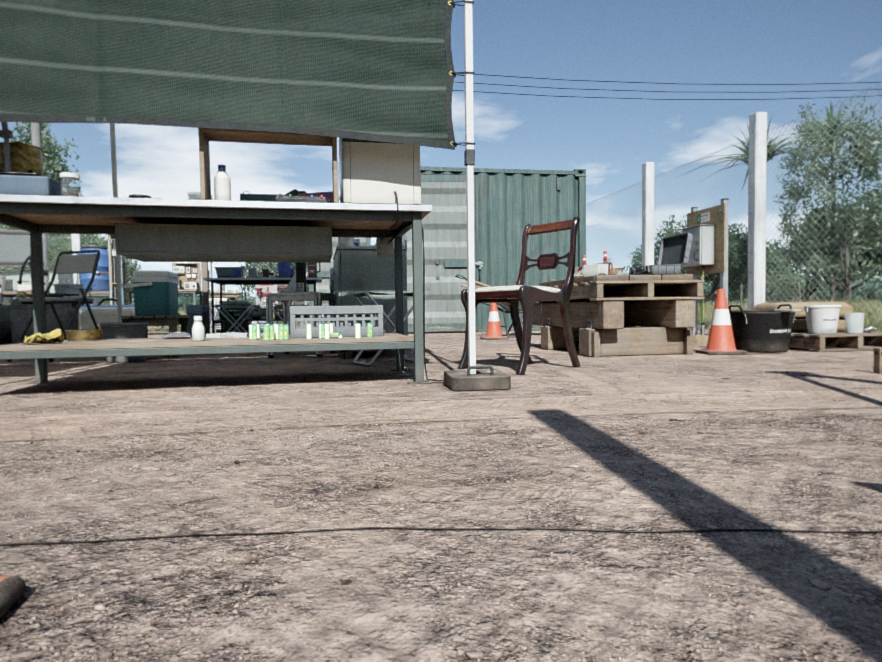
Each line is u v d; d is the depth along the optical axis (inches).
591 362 150.86
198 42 99.46
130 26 97.50
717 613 27.03
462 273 357.69
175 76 98.69
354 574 31.11
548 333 197.14
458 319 357.00
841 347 181.80
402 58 105.40
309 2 102.31
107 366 160.52
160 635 25.89
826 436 62.98
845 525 37.72
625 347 169.81
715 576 30.68
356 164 110.09
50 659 24.37
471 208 106.75
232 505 42.85
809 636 25.23
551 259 141.83
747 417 73.68
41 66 95.00
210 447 61.47
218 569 32.28
